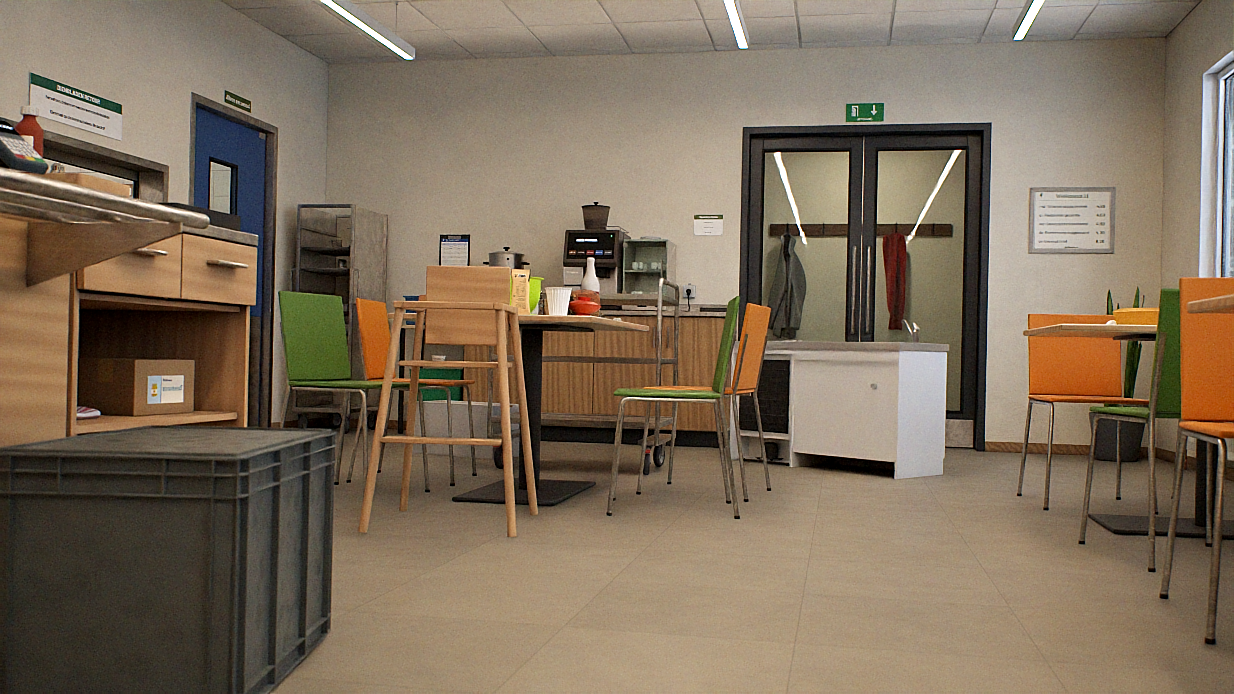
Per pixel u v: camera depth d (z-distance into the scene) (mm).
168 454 1703
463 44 7828
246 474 1721
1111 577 3093
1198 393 2747
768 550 3409
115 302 2504
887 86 7628
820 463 6260
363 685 1939
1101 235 7338
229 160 7221
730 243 7836
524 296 4181
